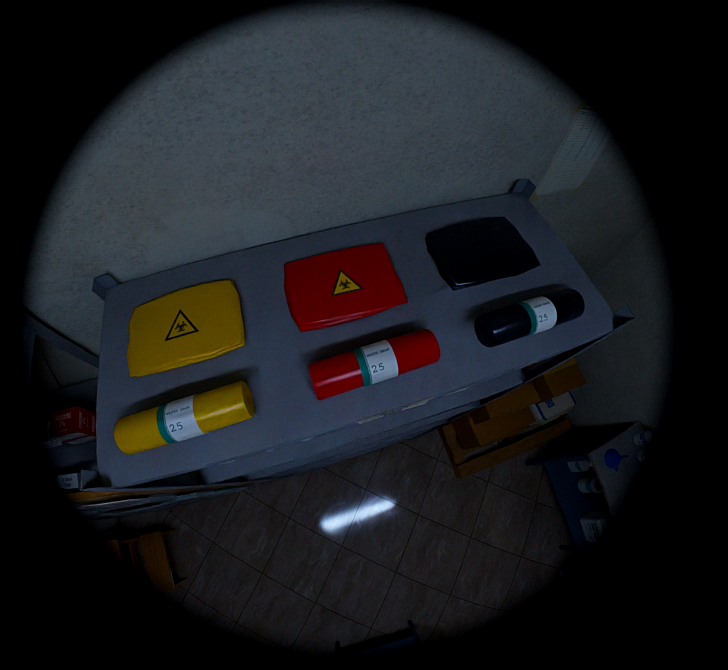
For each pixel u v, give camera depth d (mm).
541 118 574
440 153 603
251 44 343
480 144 606
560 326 565
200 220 576
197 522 1895
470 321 570
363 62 408
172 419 425
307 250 651
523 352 540
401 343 482
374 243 659
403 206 715
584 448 1897
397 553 1825
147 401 500
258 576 1754
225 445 469
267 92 410
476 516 1916
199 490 900
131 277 640
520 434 2160
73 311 659
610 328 563
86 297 639
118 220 508
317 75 408
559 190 819
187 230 586
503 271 597
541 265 634
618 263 1454
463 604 1660
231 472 807
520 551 1796
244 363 533
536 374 888
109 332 561
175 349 521
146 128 392
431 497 1981
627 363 1533
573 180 792
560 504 1749
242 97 405
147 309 560
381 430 860
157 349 520
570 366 1788
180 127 411
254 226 635
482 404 1278
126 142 397
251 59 361
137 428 418
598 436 1784
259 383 516
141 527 1856
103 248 546
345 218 695
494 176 705
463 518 1913
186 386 513
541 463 1870
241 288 606
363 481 2034
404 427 1245
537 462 1913
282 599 1692
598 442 1856
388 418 876
